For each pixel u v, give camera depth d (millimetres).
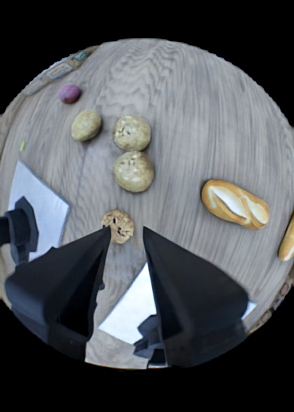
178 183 270
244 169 235
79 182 319
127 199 295
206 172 256
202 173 258
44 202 335
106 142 296
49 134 339
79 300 53
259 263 235
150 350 213
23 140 374
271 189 220
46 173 346
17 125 409
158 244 65
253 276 239
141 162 228
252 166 229
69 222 335
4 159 444
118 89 280
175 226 277
